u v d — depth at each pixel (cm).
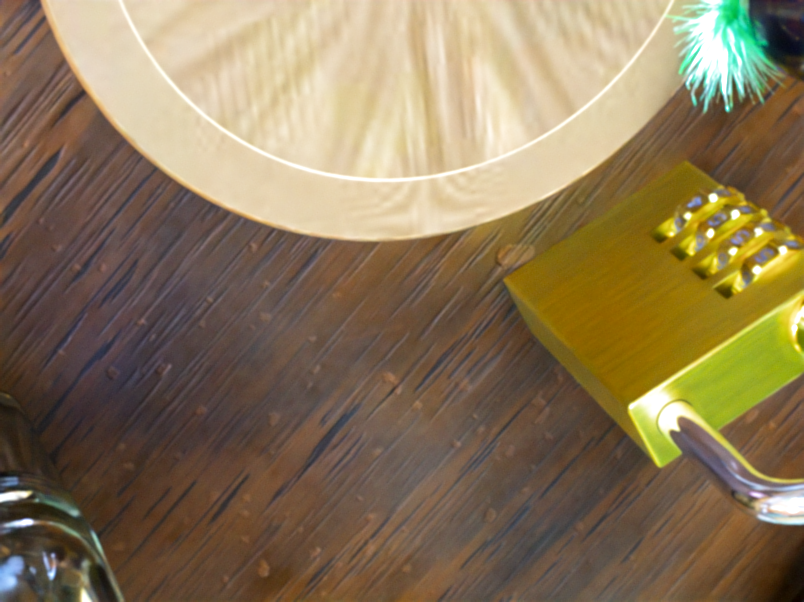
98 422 32.7
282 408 33.7
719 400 30.0
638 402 29.5
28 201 30.8
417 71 25.0
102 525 33.5
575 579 37.3
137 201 31.4
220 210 31.9
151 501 33.6
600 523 36.9
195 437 33.4
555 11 25.3
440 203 25.9
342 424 34.2
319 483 34.6
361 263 33.1
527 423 35.5
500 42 25.2
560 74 25.7
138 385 32.7
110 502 33.3
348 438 34.4
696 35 26.1
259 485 34.2
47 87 30.1
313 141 24.9
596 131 26.2
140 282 31.9
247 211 25.0
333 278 33.1
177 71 24.0
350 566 35.5
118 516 33.5
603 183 34.0
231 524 34.3
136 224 31.5
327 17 24.3
